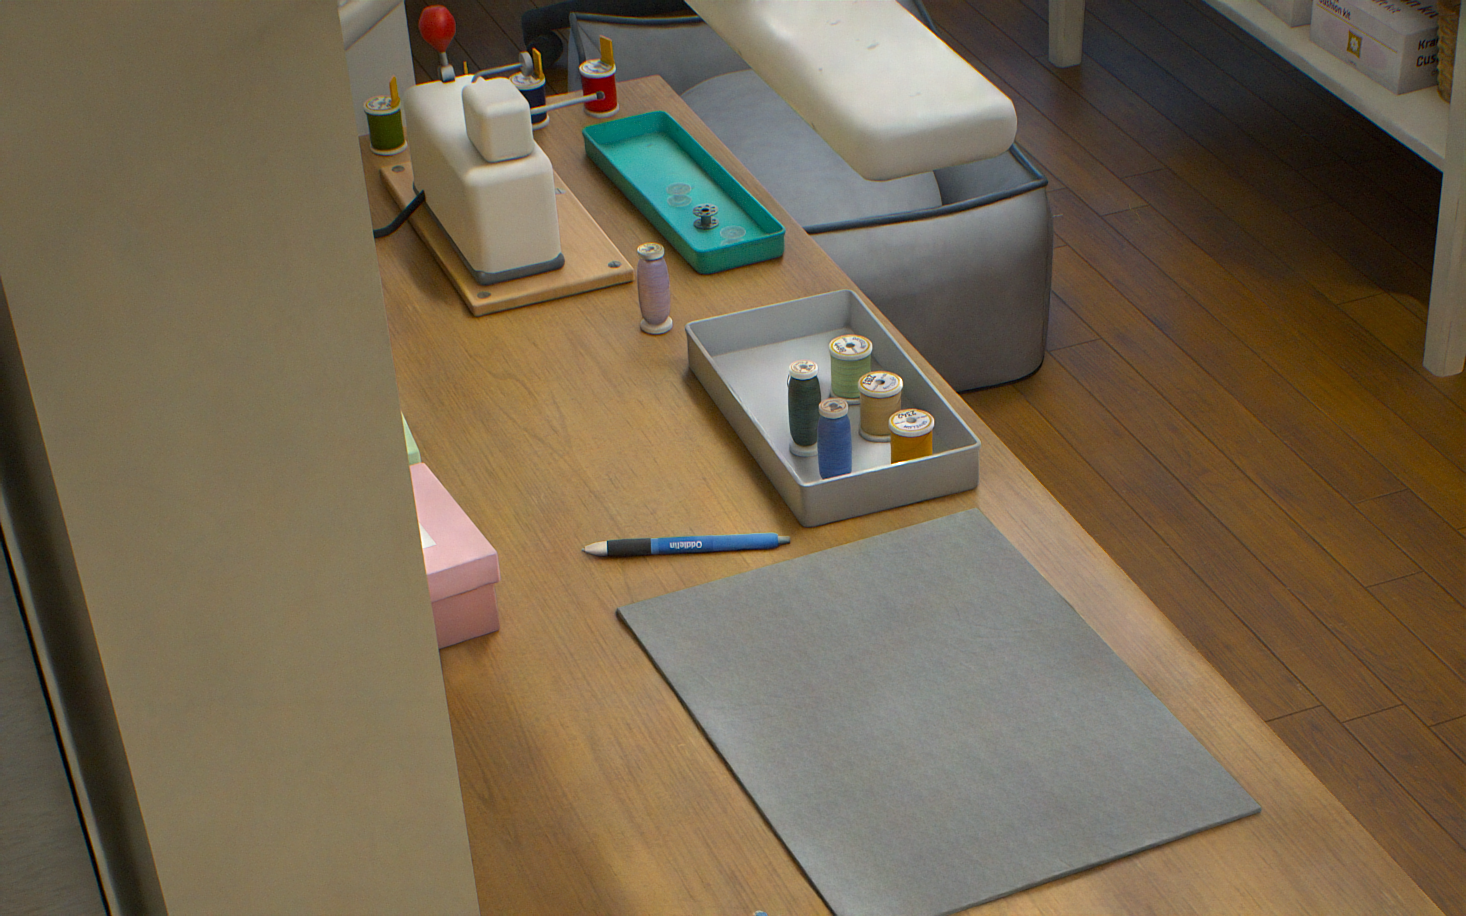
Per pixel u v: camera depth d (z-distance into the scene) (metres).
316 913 1.037
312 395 0.897
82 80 0.801
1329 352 3.492
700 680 1.620
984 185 3.466
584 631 1.670
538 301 1.995
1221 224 3.775
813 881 1.474
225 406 0.887
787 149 3.497
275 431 0.900
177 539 0.910
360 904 1.043
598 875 1.489
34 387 0.855
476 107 1.920
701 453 1.828
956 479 1.772
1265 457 3.299
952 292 3.321
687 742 1.580
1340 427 3.348
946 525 1.744
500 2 4.450
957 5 4.390
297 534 0.928
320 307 0.879
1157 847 1.495
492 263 1.982
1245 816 1.512
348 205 0.860
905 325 3.333
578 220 2.073
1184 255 3.707
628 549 1.726
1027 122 4.045
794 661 1.633
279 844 1.009
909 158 1.162
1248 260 3.691
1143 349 3.511
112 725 0.990
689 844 1.508
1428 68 3.522
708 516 1.767
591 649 1.655
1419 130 3.446
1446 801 2.777
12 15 0.781
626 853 1.503
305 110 0.835
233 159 0.835
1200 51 4.225
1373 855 1.485
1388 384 3.426
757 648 1.644
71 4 0.786
